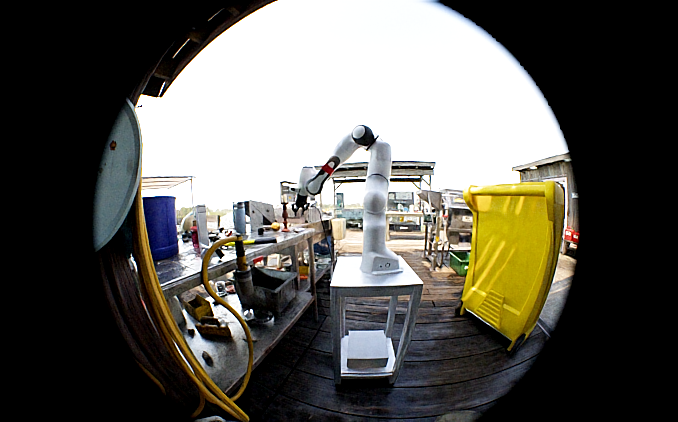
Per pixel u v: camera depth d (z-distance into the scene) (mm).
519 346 488
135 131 129
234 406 186
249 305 1151
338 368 709
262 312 1051
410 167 6232
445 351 872
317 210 2156
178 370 290
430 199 2576
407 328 639
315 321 1429
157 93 588
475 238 1126
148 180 1551
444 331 1102
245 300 1153
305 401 603
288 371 839
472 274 1134
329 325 1404
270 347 749
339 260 962
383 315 1514
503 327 677
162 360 233
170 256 520
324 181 887
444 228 2398
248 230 1384
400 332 1224
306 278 1913
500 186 775
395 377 688
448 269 2455
